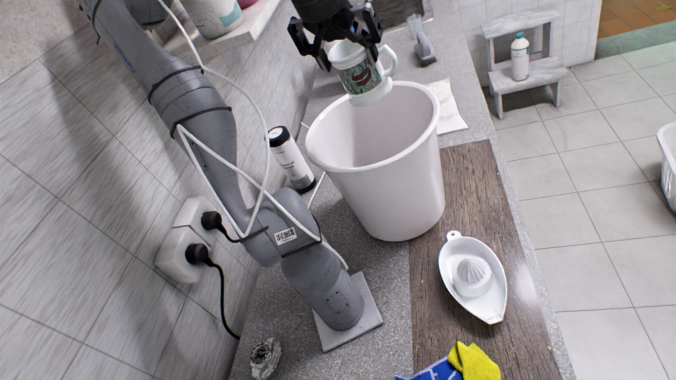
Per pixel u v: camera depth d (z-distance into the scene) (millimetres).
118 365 566
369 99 636
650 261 1452
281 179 1198
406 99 784
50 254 502
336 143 834
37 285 481
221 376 776
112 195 607
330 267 593
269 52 1279
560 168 1906
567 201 1760
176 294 699
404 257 780
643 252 1484
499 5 2215
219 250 841
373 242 836
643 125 1916
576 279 1500
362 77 608
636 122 1945
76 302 523
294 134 1362
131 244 625
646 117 1945
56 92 548
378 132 873
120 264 599
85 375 518
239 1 724
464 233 769
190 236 700
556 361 557
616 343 1304
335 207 958
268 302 819
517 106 2352
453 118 1039
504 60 2373
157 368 631
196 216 725
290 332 748
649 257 1463
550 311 610
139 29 500
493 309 634
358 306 692
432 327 656
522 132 2178
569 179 1841
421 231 793
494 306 638
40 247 492
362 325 696
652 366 1226
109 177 607
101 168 596
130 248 622
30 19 531
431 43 1406
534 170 1954
